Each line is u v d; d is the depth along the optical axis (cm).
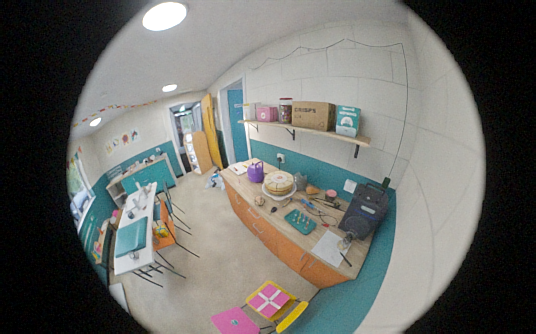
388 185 58.5
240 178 124.0
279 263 112.0
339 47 45.1
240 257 117.2
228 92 198.3
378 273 21.9
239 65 122.1
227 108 216.2
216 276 89.0
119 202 114.7
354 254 47.8
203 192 228.3
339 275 45.1
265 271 102.6
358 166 73.2
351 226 57.3
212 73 144.4
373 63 36.8
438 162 13.6
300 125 76.5
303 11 28.4
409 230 20.3
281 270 103.7
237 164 152.8
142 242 44.1
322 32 44.3
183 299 46.4
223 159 301.5
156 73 63.9
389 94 39.8
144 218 65.9
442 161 11.3
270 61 88.7
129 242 36.5
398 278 10.3
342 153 79.7
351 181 79.6
